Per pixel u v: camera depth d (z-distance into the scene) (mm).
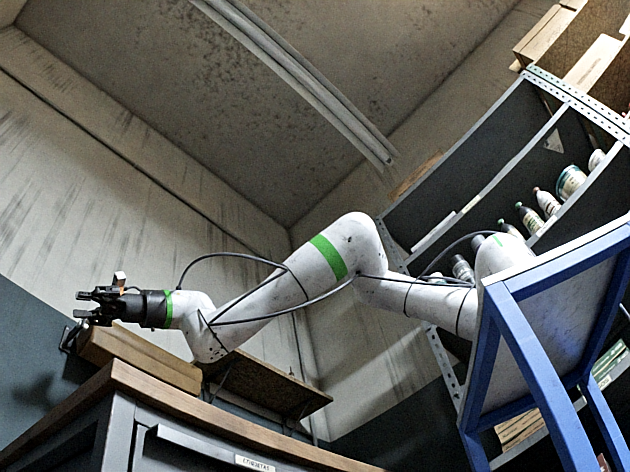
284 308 1043
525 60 1621
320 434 1827
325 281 1033
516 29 2282
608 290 544
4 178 1618
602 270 518
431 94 2767
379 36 2594
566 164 1345
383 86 2762
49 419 713
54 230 1634
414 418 1553
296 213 3256
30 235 1524
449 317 926
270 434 742
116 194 2102
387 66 2692
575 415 311
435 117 2603
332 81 2758
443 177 1740
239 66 2722
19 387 1078
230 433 690
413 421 1547
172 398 660
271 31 1793
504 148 1662
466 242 1523
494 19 2464
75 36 2613
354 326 2196
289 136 2956
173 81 2774
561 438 303
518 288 492
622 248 461
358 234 1038
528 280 494
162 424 634
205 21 2580
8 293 1281
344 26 2573
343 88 2780
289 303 1039
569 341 605
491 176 1733
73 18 2554
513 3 2386
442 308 948
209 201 2751
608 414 530
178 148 2989
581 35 1349
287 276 1040
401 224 1859
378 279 1091
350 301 2337
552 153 1324
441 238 1512
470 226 1486
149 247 1993
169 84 2783
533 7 2209
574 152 1317
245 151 3014
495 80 2262
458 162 1703
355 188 2926
